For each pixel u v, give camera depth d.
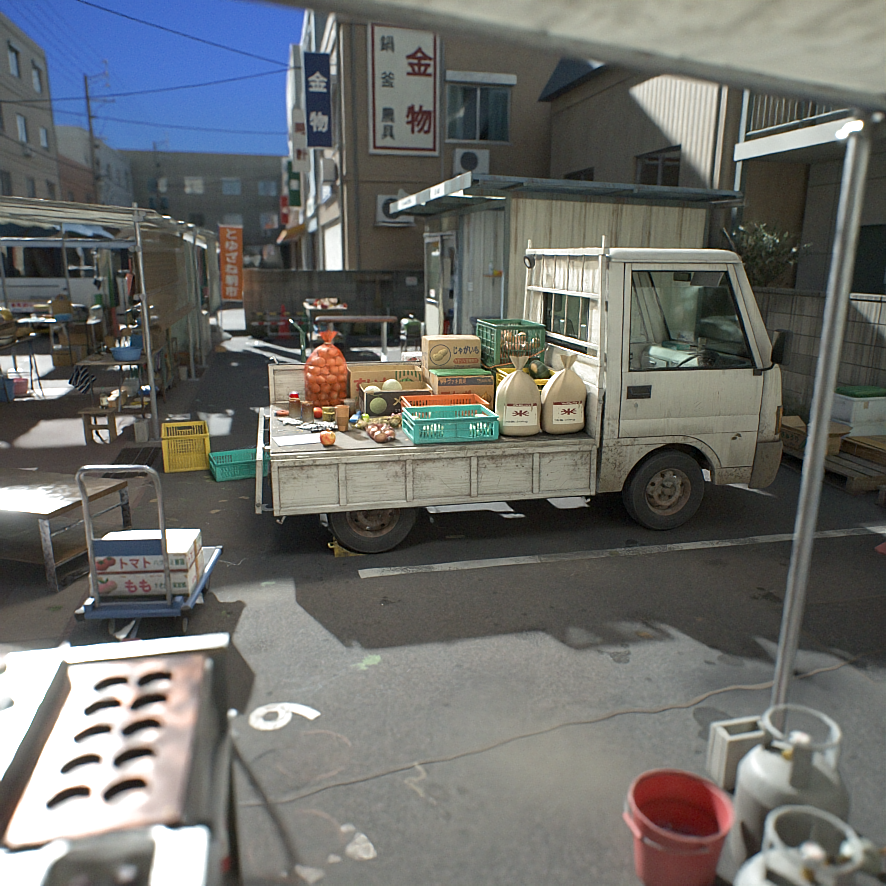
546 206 8.533
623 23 1.441
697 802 2.190
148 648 1.717
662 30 1.445
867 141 1.897
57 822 1.191
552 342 5.256
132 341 7.948
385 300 16.305
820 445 2.103
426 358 5.354
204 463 6.085
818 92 1.783
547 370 5.094
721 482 4.815
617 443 4.548
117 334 15.021
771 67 1.689
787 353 4.443
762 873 1.693
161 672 1.634
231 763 1.832
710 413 4.644
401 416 4.953
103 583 3.335
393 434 4.402
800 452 6.257
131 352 7.104
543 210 8.544
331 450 4.192
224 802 1.551
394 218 16.281
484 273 10.771
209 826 1.376
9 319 8.707
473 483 4.340
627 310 4.394
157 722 1.464
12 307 14.479
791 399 7.963
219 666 1.753
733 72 1.724
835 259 1.991
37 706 1.421
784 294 8.000
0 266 10.683
